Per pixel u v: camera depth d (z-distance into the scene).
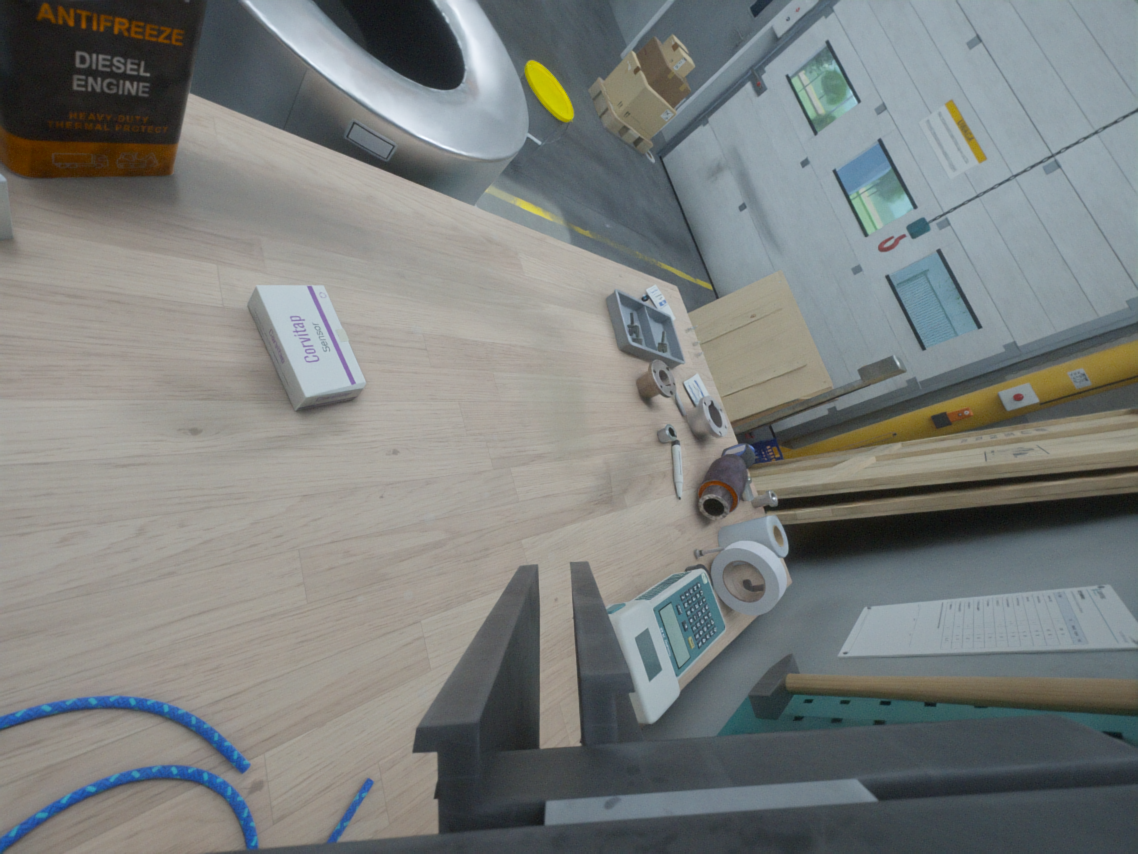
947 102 3.119
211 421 0.374
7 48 0.277
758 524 0.834
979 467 0.999
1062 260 2.797
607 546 0.653
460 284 0.636
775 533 0.855
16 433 0.297
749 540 0.833
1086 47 2.708
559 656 0.528
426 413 0.520
